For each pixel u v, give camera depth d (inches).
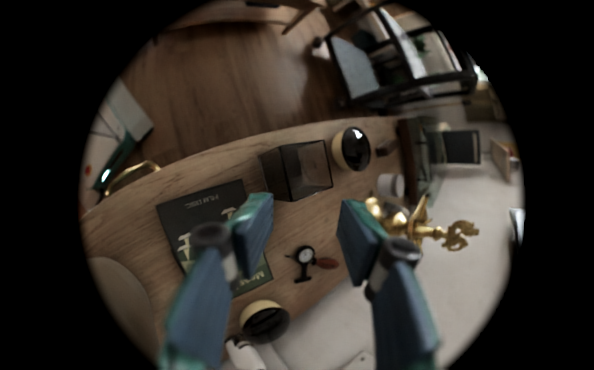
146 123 17.04
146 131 17.79
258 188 10.49
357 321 12.01
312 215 13.22
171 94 21.84
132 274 5.79
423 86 23.30
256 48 29.63
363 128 16.20
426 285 12.31
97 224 4.48
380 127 18.31
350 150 11.79
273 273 11.68
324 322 13.00
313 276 14.04
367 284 2.21
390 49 39.88
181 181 7.74
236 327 10.11
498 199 16.23
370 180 17.52
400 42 20.71
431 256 15.35
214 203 8.49
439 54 34.56
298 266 12.95
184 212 7.54
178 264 7.49
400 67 50.95
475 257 11.37
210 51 23.75
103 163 11.52
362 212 2.89
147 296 6.13
